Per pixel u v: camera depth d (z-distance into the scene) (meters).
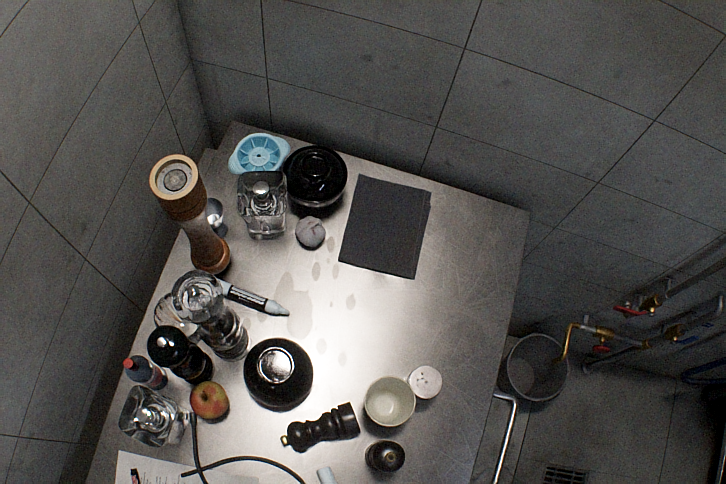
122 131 0.754
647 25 0.565
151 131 0.853
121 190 0.810
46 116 0.551
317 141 1.048
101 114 0.678
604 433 1.675
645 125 0.721
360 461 0.797
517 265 0.955
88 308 0.795
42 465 0.708
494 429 1.660
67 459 0.801
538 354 1.687
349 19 0.727
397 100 0.864
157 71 0.801
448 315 0.908
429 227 0.969
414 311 0.905
